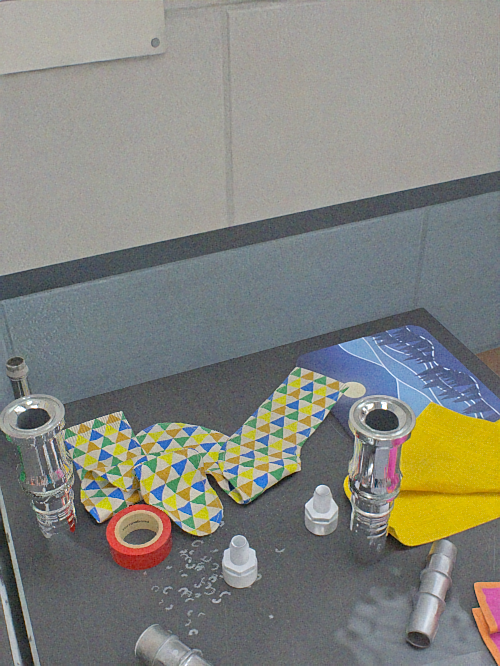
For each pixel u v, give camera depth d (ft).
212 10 2.024
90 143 2.089
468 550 1.979
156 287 2.424
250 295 2.589
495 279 3.032
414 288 2.880
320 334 2.815
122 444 2.309
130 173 2.183
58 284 2.281
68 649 1.766
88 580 1.924
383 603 1.855
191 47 2.056
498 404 2.428
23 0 1.818
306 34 2.166
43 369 2.421
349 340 2.737
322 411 2.413
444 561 1.864
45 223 2.162
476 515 2.068
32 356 2.379
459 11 2.319
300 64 2.208
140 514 2.025
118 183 2.185
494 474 2.148
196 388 2.534
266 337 2.719
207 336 2.611
